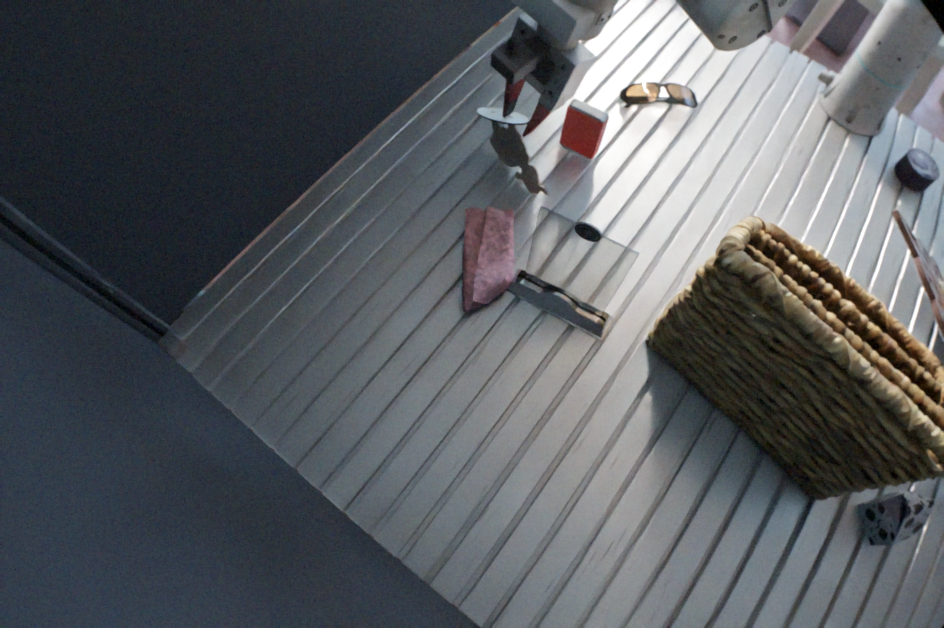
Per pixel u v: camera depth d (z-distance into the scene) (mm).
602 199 821
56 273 507
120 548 164
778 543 605
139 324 657
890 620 553
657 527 619
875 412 446
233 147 656
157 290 689
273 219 812
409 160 861
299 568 301
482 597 592
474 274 747
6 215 423
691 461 651
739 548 605
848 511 615
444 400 691
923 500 536
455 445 666
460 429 675
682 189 827
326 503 601
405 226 821
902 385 481
